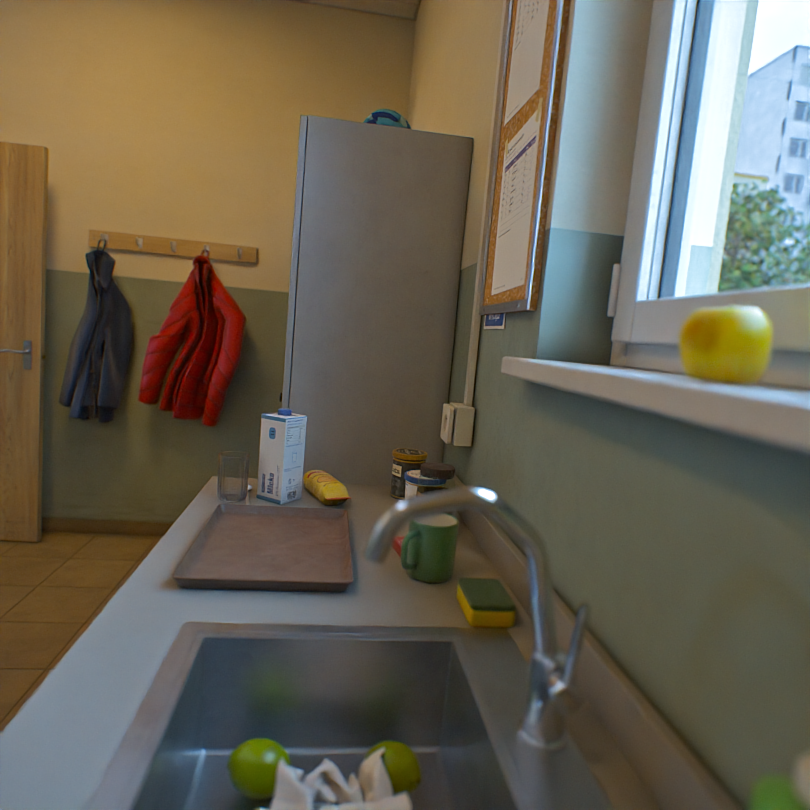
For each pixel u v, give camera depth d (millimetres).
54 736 534
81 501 3331
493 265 1214
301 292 1531
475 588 860
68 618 2417
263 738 682
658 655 563
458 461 1453
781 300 578
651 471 598
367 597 872
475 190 1483
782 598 419
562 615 740
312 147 1491
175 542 1018
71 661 650
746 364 502
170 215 3208
